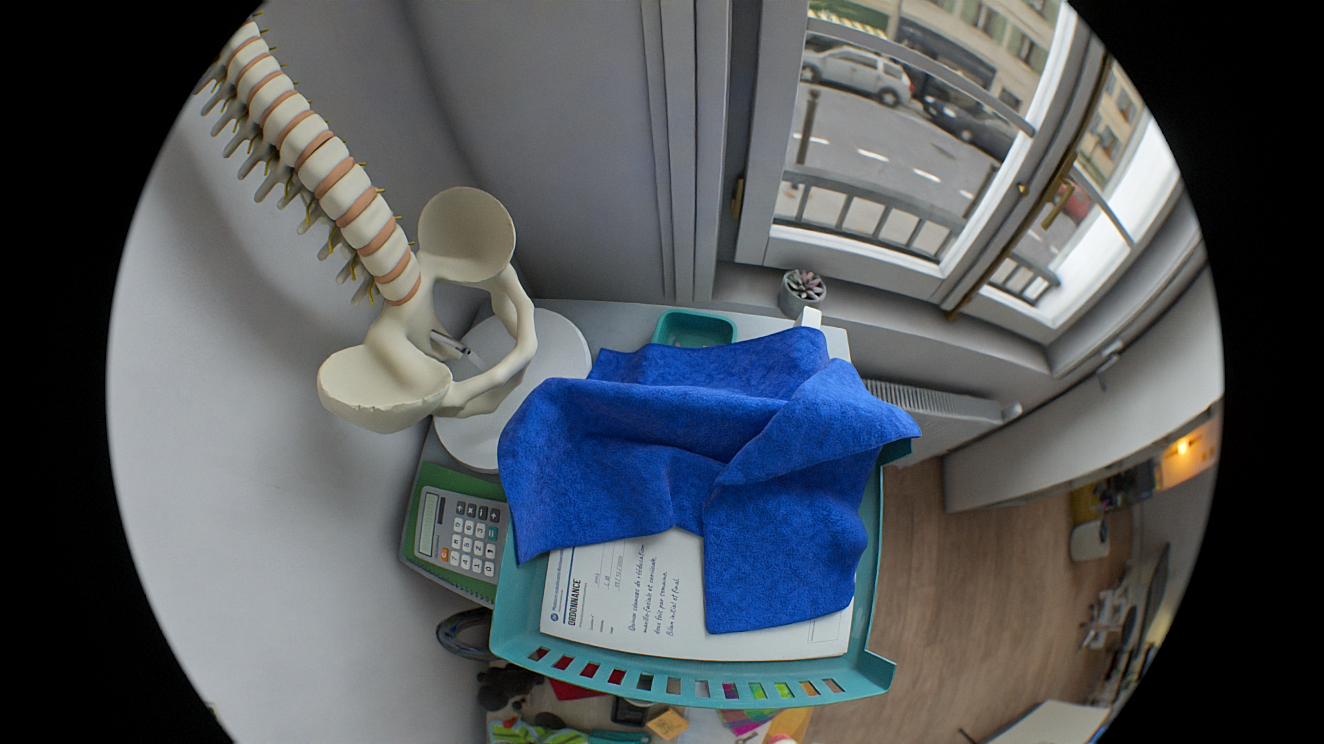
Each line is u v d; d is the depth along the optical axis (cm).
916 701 73.7
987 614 86.3
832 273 60.8
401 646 28.7
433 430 40.5
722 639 22.6
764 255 61.3
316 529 19.9
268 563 11.5
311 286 19.0
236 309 9.7
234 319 9.6
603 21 19.2
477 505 32.9
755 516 26.0
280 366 16.4
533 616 24.2
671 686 47.5
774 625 22.5
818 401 24.5
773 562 24.7
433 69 21.0
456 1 12.1
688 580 25.4
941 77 17.9
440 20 14.0
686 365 39.3
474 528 31.7
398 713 20.9
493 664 48.8
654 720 41.8
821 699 15.3
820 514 24.8
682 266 55.0
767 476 24.9
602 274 62.5
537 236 54.1
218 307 7.4
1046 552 89.2
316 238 17.8
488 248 31.4
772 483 26.6
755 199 49.2
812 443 24.1
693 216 44.6
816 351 31.8
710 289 60.5
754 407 25.6
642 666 21.8
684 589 25.0
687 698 16.9
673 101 28.1
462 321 48.0
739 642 22.4
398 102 20.0
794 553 24.5
